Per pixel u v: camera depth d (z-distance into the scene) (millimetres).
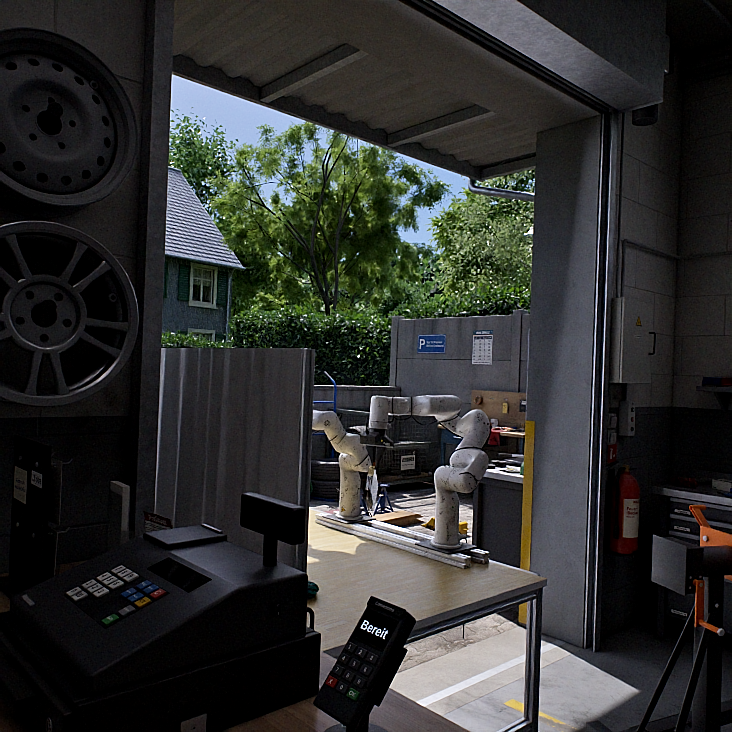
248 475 1805
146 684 906
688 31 4017
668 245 4239
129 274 1914
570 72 3214
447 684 3151
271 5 2683
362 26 2818
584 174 3719
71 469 1818
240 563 1135
